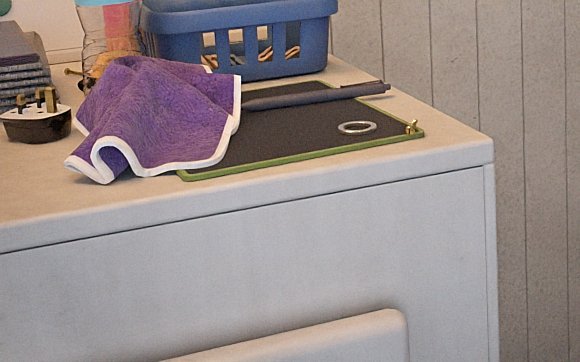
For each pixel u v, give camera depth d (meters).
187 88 0.839
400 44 1.609
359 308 0.794
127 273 0.719
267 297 0.763
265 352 0.734
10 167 0.798
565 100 1.747
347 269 0.785
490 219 0.827
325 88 0.984
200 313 0.744
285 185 0.754
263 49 1.153
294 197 0.759
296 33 1.156
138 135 0.771
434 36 1.630
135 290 0.723
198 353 0.732
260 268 0.757
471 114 1.678
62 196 0.727
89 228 0.703
